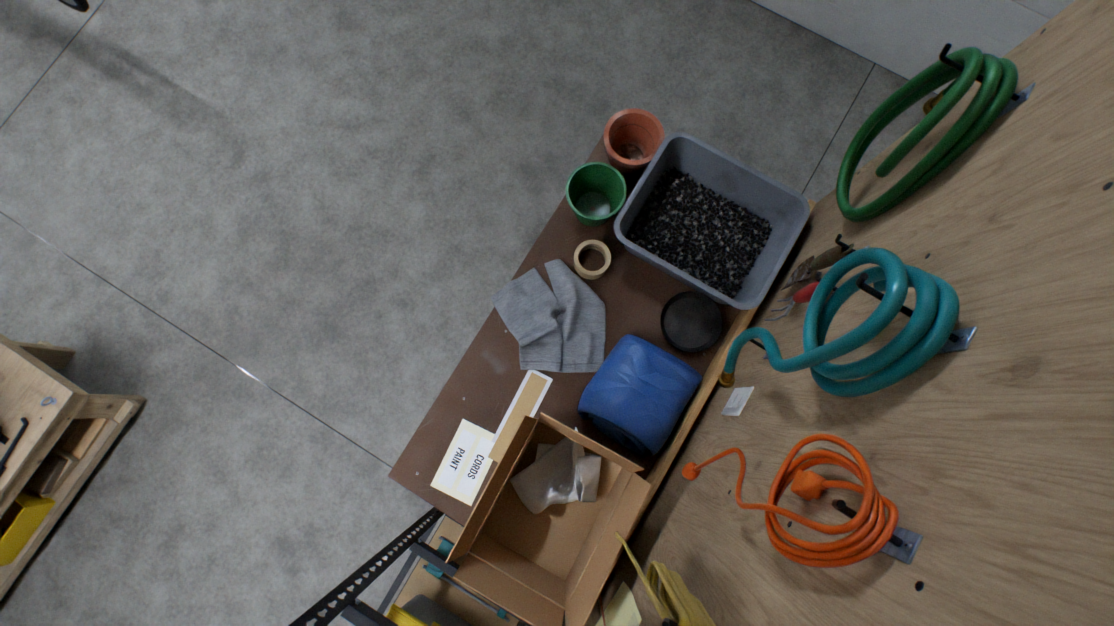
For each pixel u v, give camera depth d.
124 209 2.477
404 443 2.278
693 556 0.930
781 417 0.909
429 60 2.571
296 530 2.229
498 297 1.492
